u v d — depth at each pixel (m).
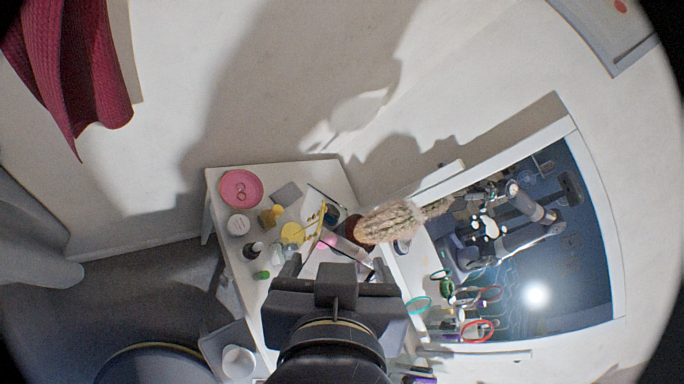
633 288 0.139
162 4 0.132
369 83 0.412
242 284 0.360
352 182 0.686
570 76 0.223
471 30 0.326
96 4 0.071
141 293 0.690
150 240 0.748
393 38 0.308
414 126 0.497
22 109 0.089
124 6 0.108
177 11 0.148
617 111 0.165
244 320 0.577
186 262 0.877
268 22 0.212
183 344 0.641
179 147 0.354
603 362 0.149
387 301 0.144
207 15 0.170
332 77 0.356
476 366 0.417
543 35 0.237
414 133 0.500
